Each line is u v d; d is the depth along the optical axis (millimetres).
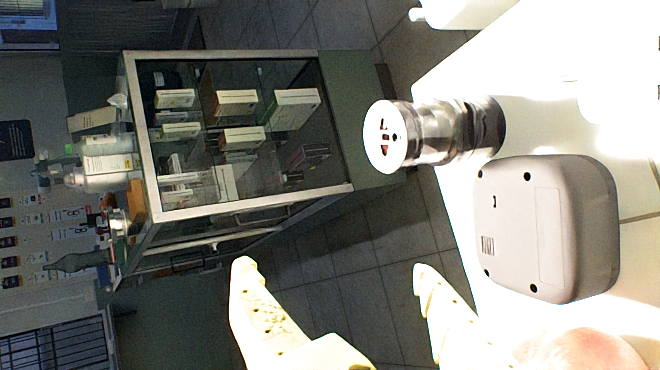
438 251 1675
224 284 4234
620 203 279
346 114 1612
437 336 162
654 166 260
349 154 1572
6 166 4044
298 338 142
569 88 297
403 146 306
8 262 3820
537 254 279
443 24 401
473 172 376
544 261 274
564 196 257
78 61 4239
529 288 288
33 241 3956
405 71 1707
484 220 318
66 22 3688
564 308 320
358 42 1941
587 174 263
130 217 1522
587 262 259
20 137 4147
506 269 304
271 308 154
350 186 1540
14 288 3813
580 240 256
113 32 3974
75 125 1513
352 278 2229
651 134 260
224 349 4355
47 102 4318
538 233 276
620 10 265
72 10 3592
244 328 148
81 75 4476
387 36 1771
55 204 4098
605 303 295
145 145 1306
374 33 1839
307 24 2296
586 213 257
